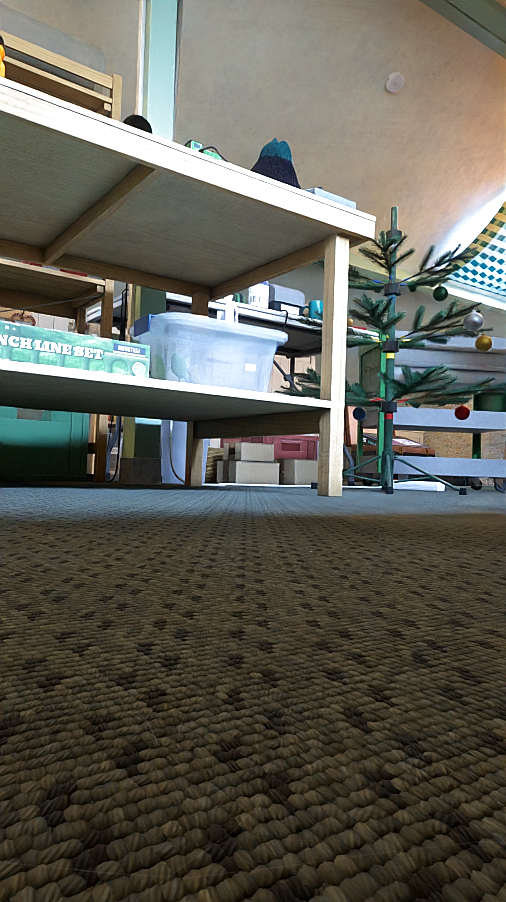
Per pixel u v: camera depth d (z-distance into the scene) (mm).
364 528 648
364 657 188
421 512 991
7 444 2049
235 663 177
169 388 1309
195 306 2165
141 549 418
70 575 310
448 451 7197
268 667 175
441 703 152
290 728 134
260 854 90
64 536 481
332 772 115
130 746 123
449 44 3646
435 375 1947
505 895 84
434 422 3132
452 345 3163
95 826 95
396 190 4449
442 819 101
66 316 2407
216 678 164
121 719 135
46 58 2095
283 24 3289
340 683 163
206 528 586
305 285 5013
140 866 86
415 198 4564
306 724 136
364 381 3356
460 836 96
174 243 1828
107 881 83
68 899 80
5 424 2046
